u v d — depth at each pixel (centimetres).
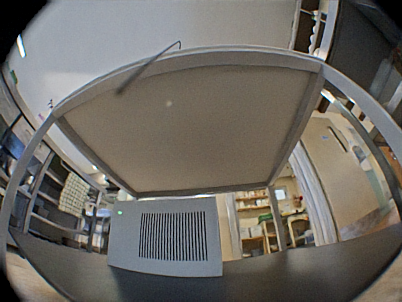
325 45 29.8
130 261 33.9
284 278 18.9
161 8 76.4
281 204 383.8
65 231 78.8
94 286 11.2
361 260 10.0
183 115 52.1
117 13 64.7
